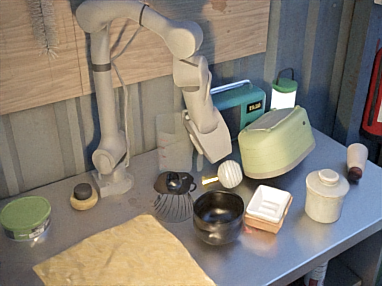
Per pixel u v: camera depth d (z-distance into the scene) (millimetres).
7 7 971
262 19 1398
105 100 1073
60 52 1078
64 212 1111
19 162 1178
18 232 1007
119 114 1292
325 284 1393
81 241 1015
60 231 1051
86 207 1114
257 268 955
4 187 1165
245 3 1334
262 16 1392
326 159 1328
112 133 1121
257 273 943
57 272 936
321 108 1830
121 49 1166
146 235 1035
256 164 1172
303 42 1607
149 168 1281
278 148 1152
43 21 983
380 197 1171
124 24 1142
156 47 1223
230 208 1070
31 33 1022
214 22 1298
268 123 1216
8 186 1163
